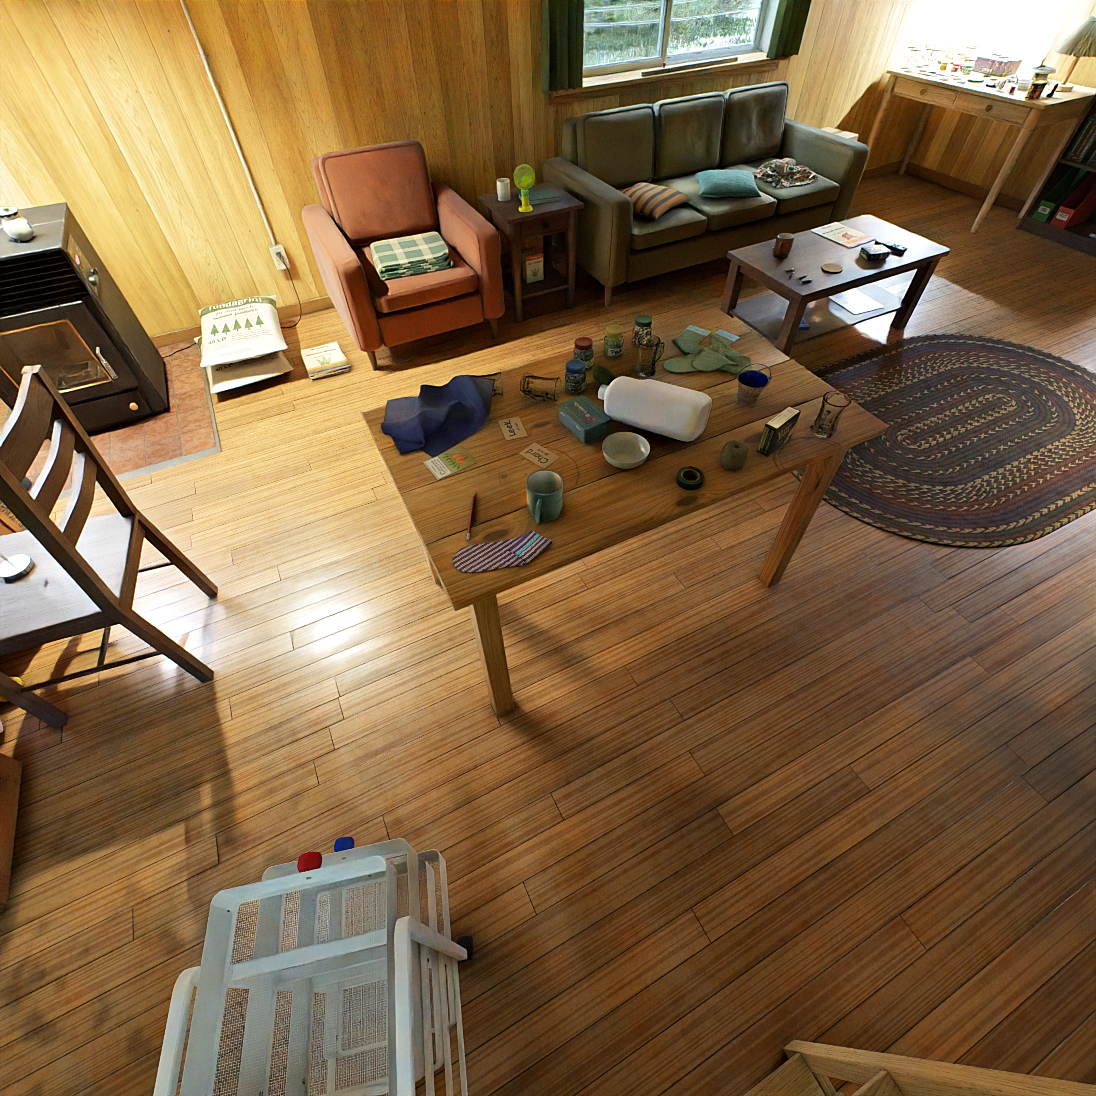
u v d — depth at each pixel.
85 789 1.644
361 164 2.790
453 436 1.493
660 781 1.625
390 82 2.864
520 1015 1.298
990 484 2.366
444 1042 1.044
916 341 3.091
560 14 2.931
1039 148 3.973
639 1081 1.223
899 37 3.983
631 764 1.658
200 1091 0.740
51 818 1.595
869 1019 1.282
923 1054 1.243
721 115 3.481
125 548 1.640
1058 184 3.799
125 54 2.400
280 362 2.926
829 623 1.954
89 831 1.570
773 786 1.610
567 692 1.809
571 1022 1.288
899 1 3.801
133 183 2.689
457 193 3.366
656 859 1.497
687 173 3.618
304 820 1.577
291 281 3.287
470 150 3.240
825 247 2.906
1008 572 2.080
